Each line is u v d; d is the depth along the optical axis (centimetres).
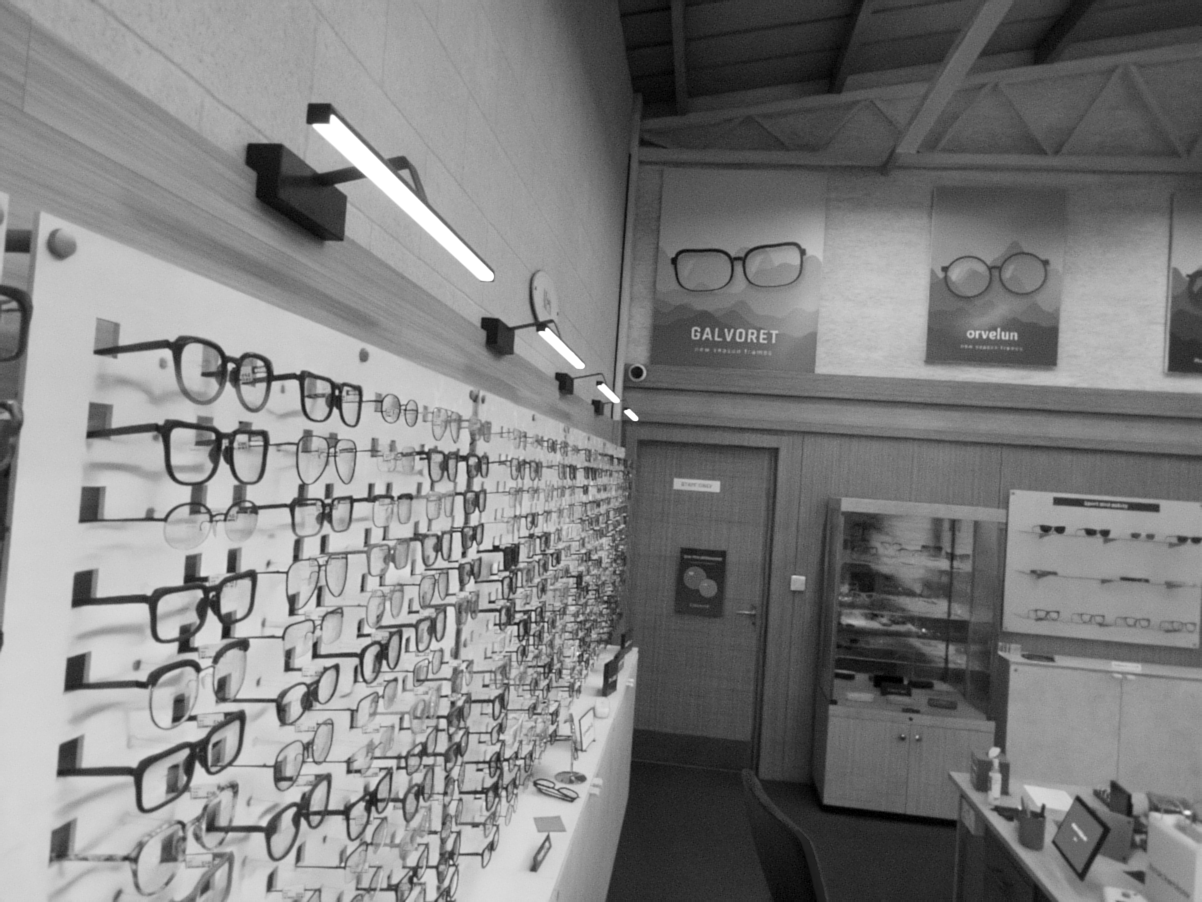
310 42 108.8
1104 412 470.7
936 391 482.9
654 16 418.4
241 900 80.3
